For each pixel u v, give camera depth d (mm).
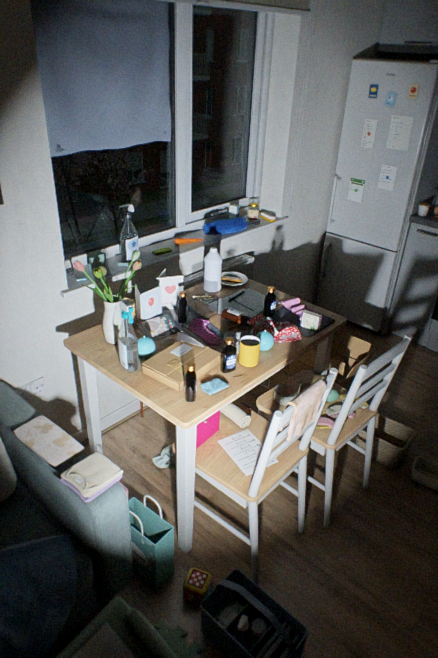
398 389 3100
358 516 2251
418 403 2986
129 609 1449
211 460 1890
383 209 3269
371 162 3215
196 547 2080
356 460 2554
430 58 3363
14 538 1577
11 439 1772
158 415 2795
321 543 2121
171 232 2749
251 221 2996
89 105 2134
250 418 2053
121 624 1446
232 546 2091
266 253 3212
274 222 3092
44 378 2258
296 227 3364
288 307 2365
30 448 1711
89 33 2012
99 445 2325
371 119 3117
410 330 3590
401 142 3042
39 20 1859
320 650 1750
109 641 1394
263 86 2868
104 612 1454
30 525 1623
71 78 2034
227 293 2486
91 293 2278
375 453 2534
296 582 1964
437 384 3163
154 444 2595
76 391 2431
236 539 2121
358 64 3058
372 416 2164
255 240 3070
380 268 3431
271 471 1854
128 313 1753
